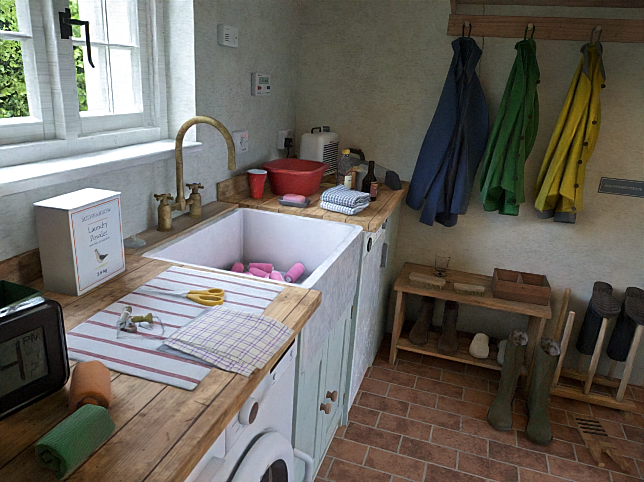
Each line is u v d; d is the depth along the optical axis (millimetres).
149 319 992
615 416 2266
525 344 2150
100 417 667
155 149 1560
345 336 1868
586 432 2103
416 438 2045
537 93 2266
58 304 756
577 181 2157
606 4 2016
